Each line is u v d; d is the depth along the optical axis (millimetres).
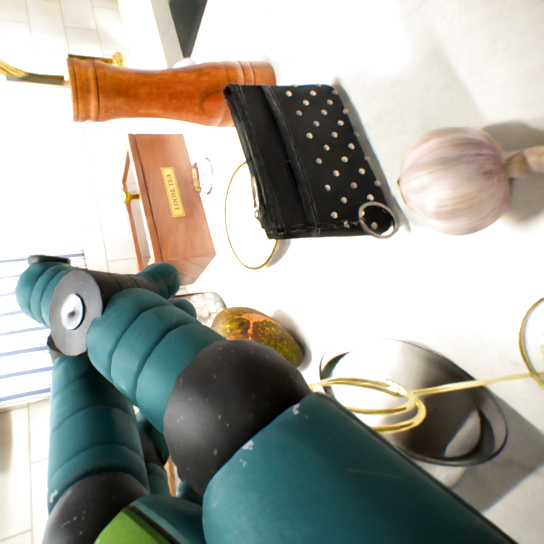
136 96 357
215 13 497
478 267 229
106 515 56
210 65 374
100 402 75
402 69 260
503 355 224
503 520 239
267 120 279
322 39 324
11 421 579
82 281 72
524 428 221
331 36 315
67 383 82
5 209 709
